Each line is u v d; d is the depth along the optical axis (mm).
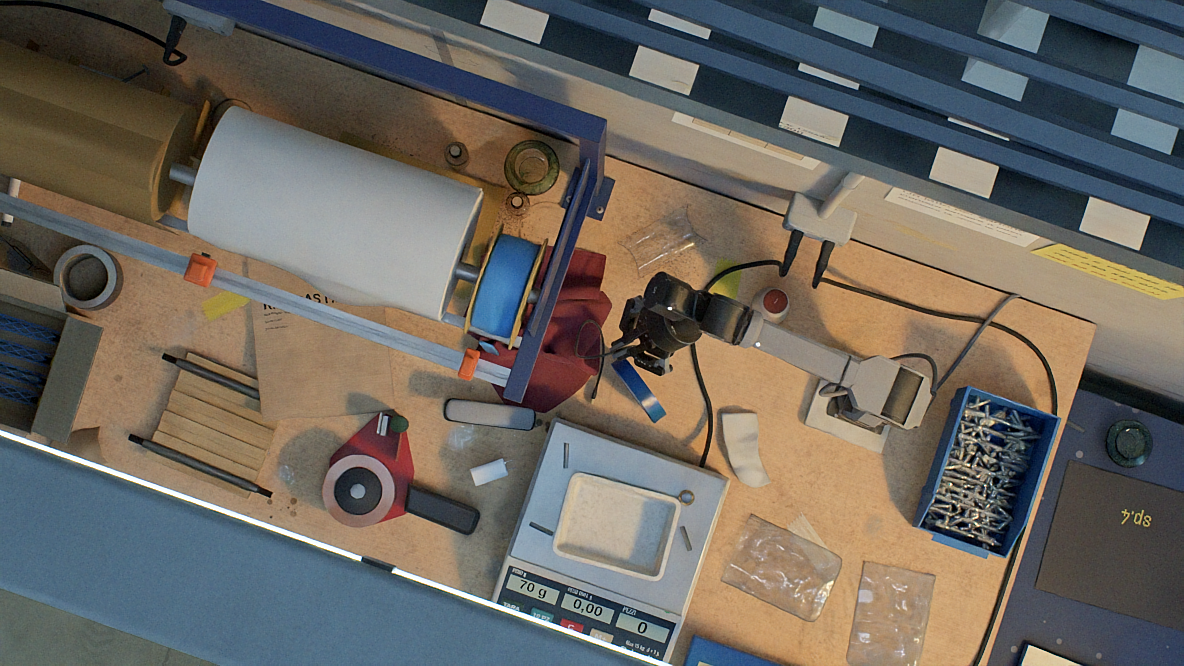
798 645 3631
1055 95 1423
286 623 1527
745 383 3660
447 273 3179
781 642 3631
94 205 3471
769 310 3561
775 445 3653
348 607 1528
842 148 1420
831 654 3630
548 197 3681
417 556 3639
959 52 1400
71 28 3699
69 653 4518
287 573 1530
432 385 3659
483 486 3647
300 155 3200
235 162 3183
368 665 1526
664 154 3483
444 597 1531
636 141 3450
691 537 3539
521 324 3658
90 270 3670
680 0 1386
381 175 3207
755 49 1424
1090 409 4259
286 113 3690
